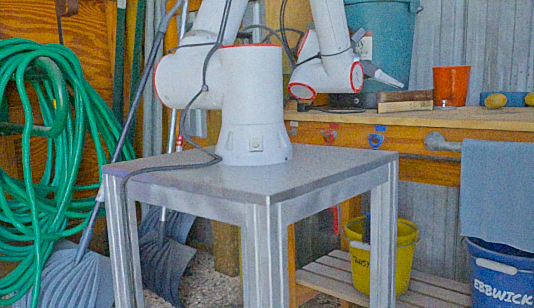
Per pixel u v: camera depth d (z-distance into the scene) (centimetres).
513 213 90.2
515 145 88.5
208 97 84.7
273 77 80.4
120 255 85.5
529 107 128.0
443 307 128.8
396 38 134.9
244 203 62.5
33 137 221.5
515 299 107.8
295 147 99.4
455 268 164.3
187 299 201.4
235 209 63.7
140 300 89.8
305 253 210.7
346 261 164.8
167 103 92.6
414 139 109.1
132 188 79.6
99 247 249.1
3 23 206.8
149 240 209.2
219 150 83.2
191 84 85.4
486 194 93.4
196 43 88.4
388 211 89.0
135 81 234.0
